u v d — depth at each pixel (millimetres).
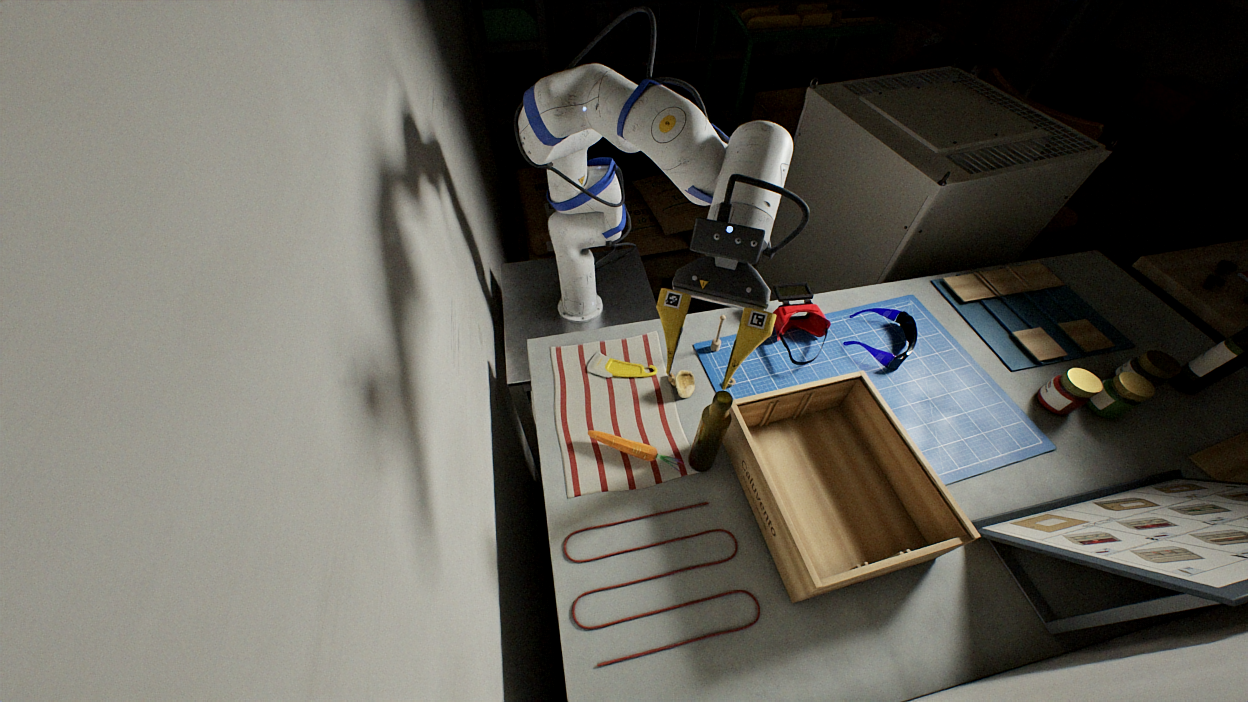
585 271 1156
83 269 175
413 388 531
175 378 208
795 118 2871
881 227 1377
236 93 289
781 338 1031
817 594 727
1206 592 498
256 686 224
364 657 327
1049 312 1129
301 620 266
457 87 1387
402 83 719
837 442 900
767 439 902
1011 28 4027
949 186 1172
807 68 4144
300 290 325
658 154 525
